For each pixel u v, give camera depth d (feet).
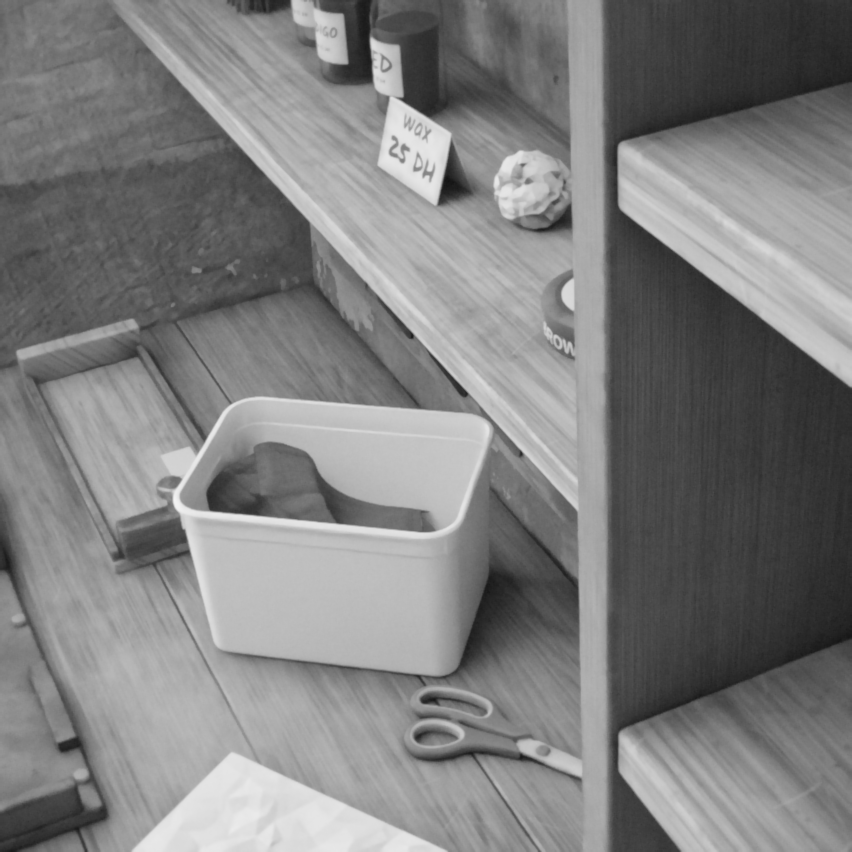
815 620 1.867
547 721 4.279
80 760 4.202
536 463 2.944
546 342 3.173
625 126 1.426
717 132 1.428
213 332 6.017
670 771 1.753
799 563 1.807
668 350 1.573
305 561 4.285
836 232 1.267
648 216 1.412
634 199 1.426
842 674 1.857
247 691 4.443
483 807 4.049
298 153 3.952
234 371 5.787
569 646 4.510
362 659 4.454
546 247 3.487
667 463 1.646
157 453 5.318
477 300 3.322
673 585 1.737
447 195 3.717
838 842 1.658
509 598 4.692
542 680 4.407
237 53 4.513
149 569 4.903
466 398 5.015
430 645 4.362
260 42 4.569
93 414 5.532
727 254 1.310
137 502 5.105
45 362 5.677
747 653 1.844
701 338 1.583
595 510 1.669
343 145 3.973
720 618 1.795
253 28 4.663
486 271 3.418
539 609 4.644
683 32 1.403
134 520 4.834
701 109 1.451
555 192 3.487
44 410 5.486
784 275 1.242
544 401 3.006
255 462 4.602
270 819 3.903
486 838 3.967
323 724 4.322
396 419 4.613
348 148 3.957
